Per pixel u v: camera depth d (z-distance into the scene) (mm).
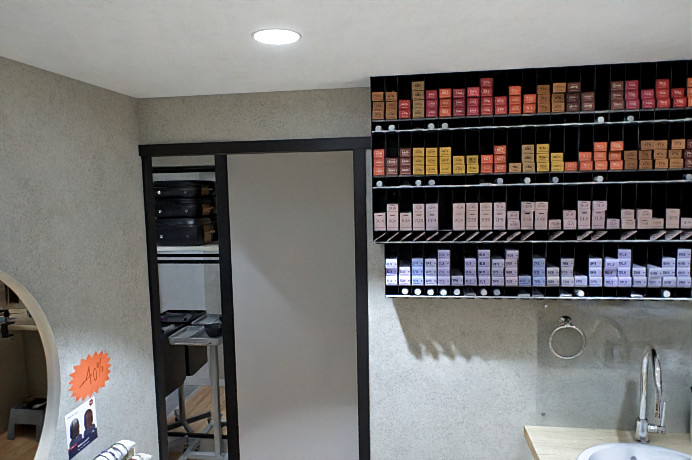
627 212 1648
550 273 1698
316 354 2997
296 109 1943
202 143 1996
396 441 2018
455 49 1396
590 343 1872
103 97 1812
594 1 1045
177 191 3088
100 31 1171
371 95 1729
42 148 1513
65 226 1610
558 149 1715
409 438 2009
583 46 1394
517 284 1712
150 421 2116
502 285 1728
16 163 1414
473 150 1855
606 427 1894
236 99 1973
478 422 1962
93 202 1751
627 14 1132
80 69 1531
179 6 1022
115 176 1881
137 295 2024
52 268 1551
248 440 3117
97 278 1770
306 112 1938
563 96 1640
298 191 2914
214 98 1985
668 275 1648
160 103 2019
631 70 1662
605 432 1869
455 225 1729
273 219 2952
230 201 2979
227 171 2963
